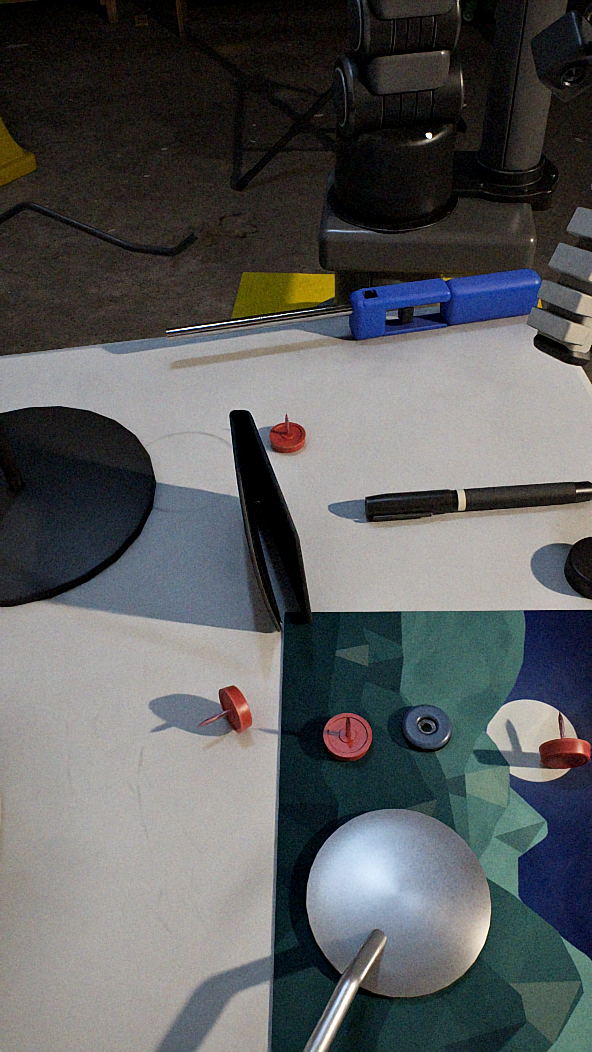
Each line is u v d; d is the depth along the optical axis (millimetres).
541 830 394
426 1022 344
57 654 467
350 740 419
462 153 773
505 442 565
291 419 587
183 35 3060
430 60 625
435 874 375
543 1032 340
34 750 430
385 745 425
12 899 382
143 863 391
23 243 2165
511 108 687
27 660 465
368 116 650
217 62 2907
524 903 373
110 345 649
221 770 420
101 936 370
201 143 2501
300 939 366
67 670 460
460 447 563
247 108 2651
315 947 364
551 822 396
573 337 316
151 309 1954
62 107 2707
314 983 355
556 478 542
